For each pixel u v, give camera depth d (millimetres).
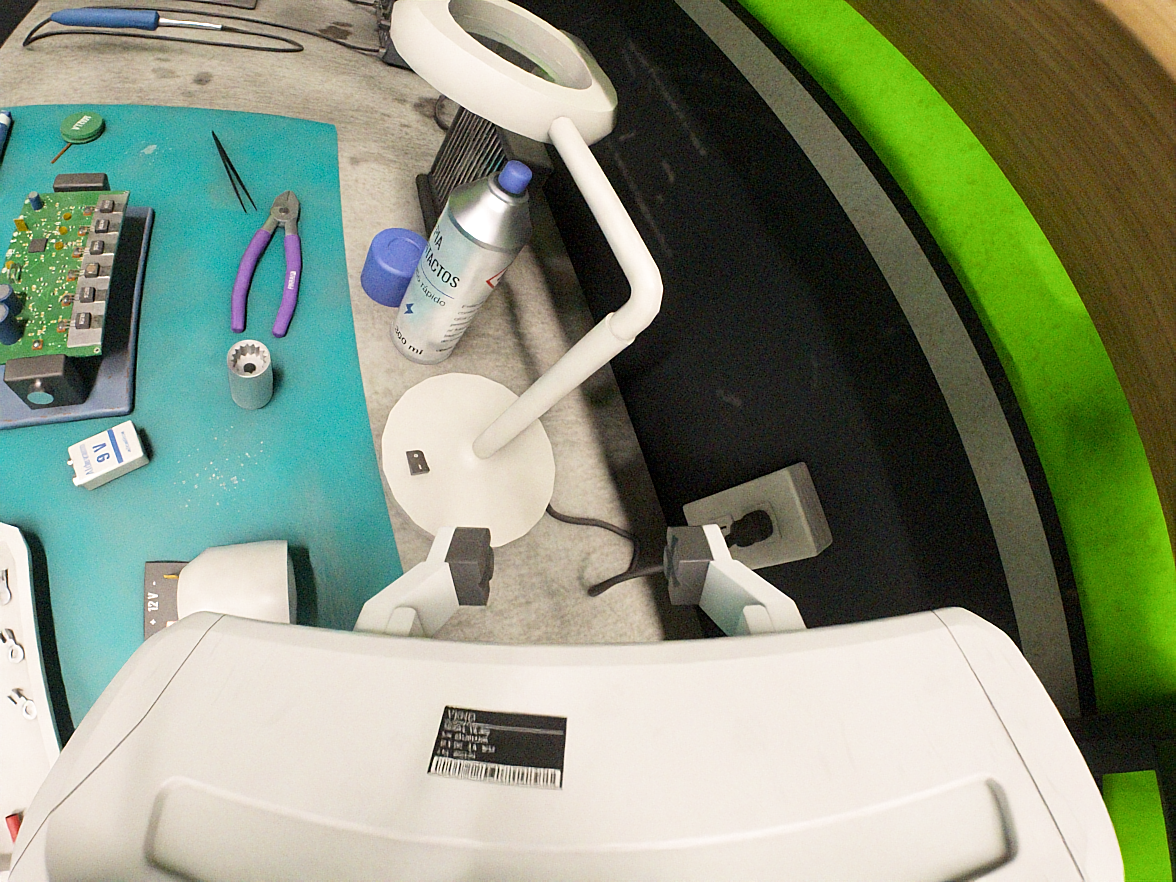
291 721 63
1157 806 122
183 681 65
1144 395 117
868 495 311
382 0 479
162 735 55
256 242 299
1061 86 67
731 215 373
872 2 165
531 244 504
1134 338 107
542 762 61
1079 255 129
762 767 58
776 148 325
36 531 165
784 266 342
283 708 65
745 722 65
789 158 318
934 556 272
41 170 203
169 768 50
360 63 458
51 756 122
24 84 194
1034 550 215
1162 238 60
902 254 266
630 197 464
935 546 272
